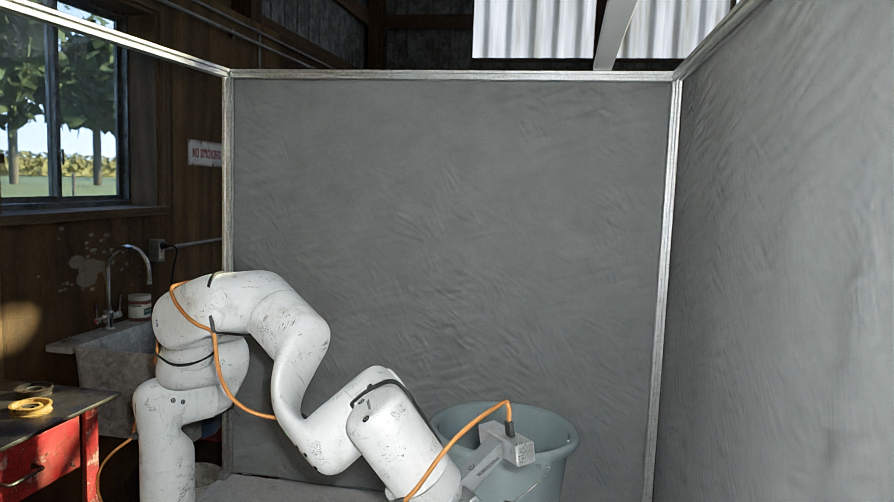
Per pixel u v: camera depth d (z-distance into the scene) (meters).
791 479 0.608
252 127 1.503
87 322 2.679
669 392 1.285
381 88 1.439
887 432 0.434
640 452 1.411
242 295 0.877
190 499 1.201
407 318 1.477
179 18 3.185
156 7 2.981
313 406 1.540
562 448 1.152
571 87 1.361
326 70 1.431
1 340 2.269
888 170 0.449
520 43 6.498
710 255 0.981
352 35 6.247
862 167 0.494
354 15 6.200
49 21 0.964
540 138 1.385
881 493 0.437
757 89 0.788
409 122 1.434
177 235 3.269
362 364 1.513
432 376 1.483
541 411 1.343
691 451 1.039
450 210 1.438
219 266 3.687
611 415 1.415
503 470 1.131
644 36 6.277
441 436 1.185
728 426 0.831
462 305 1.449
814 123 0.596
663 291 1.345
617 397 1.409
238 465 1.600
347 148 1.463
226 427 1.569
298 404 0.828
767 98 0.751
